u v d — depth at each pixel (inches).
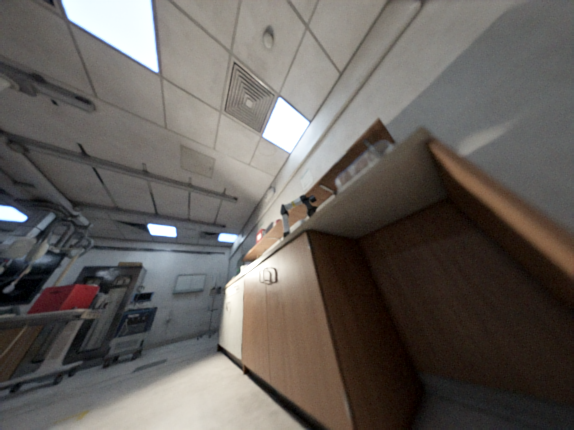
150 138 75.02
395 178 20.19
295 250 32.25
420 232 30.16
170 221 132.89
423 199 27.14
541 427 17.21
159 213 127.05
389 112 42.09
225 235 183.62
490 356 20.79
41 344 91.54
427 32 37.35
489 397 20.70
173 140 77.61
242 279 62.81
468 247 24.38
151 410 35.16
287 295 31.58
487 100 26.31
